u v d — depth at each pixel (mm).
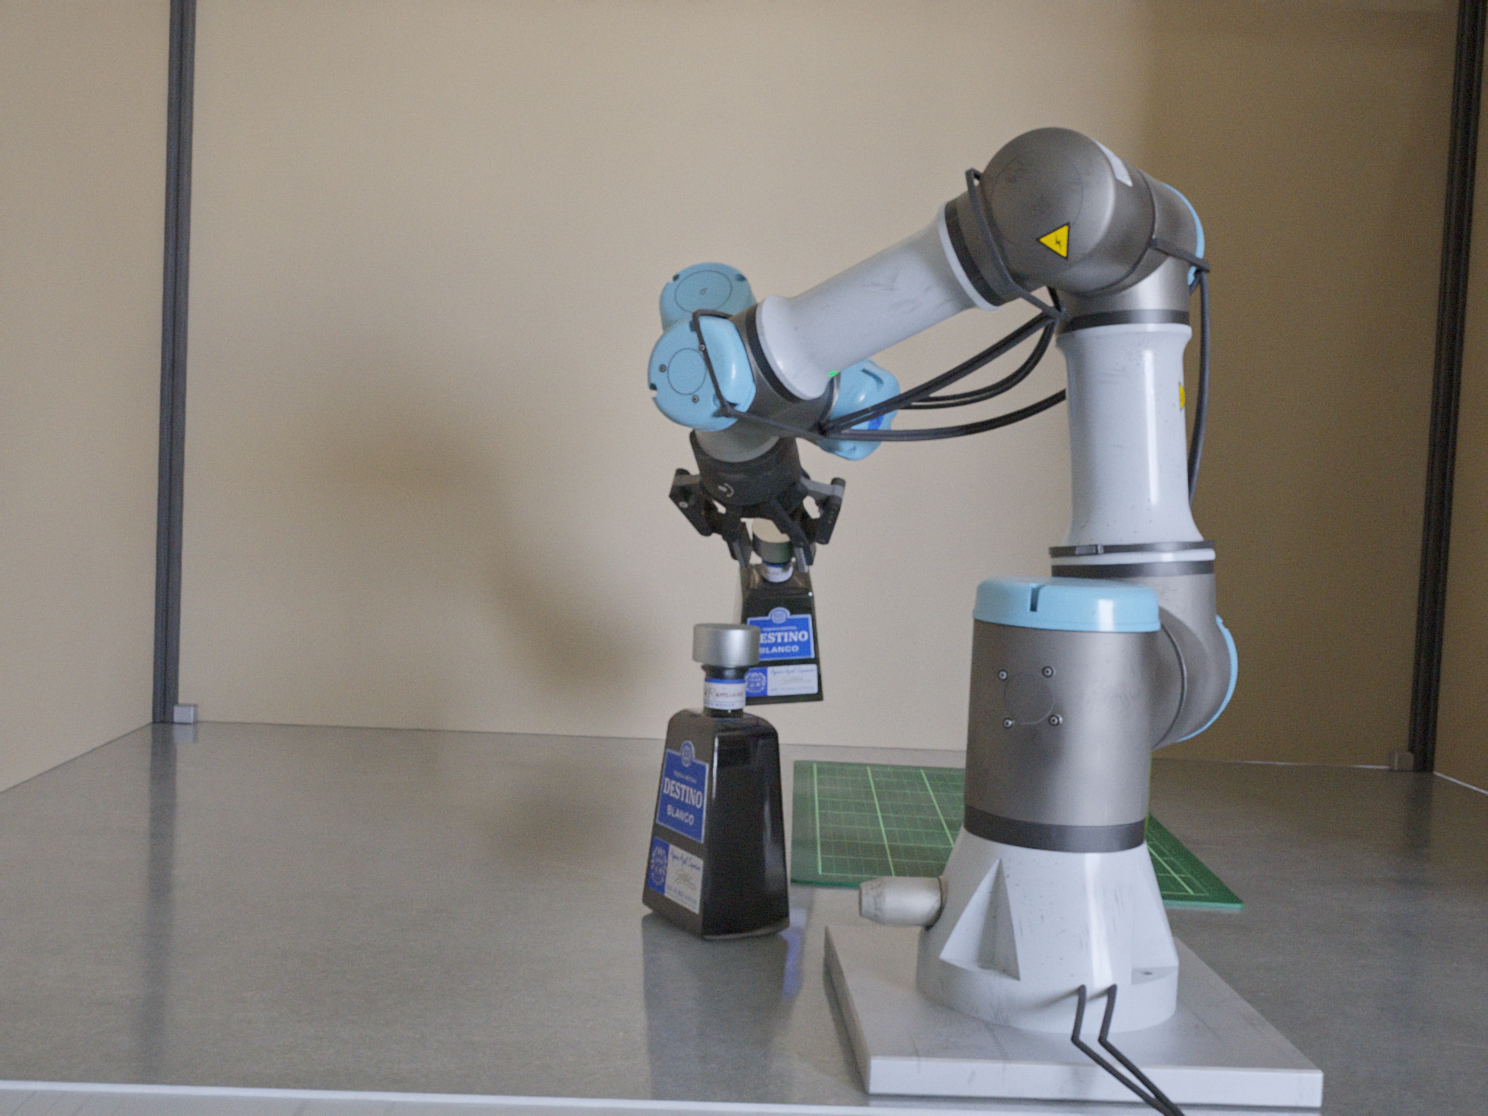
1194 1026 736
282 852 1054
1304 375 1578
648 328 1554
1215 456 1579
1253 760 1598
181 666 1557
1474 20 1548
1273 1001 833
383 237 1540
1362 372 1580
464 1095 662
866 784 1372
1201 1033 726
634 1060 708
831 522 1163
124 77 1392
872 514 1571
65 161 1269
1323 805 1384
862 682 1580
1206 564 846
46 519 1262
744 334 864
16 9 1166
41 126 1220
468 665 1566
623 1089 674
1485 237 1528
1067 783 731
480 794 1270
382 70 1531
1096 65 1554
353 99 1532
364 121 1534
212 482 1548
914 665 1581
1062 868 731
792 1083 689
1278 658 1593
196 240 1535
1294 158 1565
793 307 858
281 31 1526
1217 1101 684
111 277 1381
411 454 1553
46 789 1216
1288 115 1563
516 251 1545
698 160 1546
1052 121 1555
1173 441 850
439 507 1557
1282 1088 684
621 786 1329
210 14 1523
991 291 802
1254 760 1598
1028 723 736
